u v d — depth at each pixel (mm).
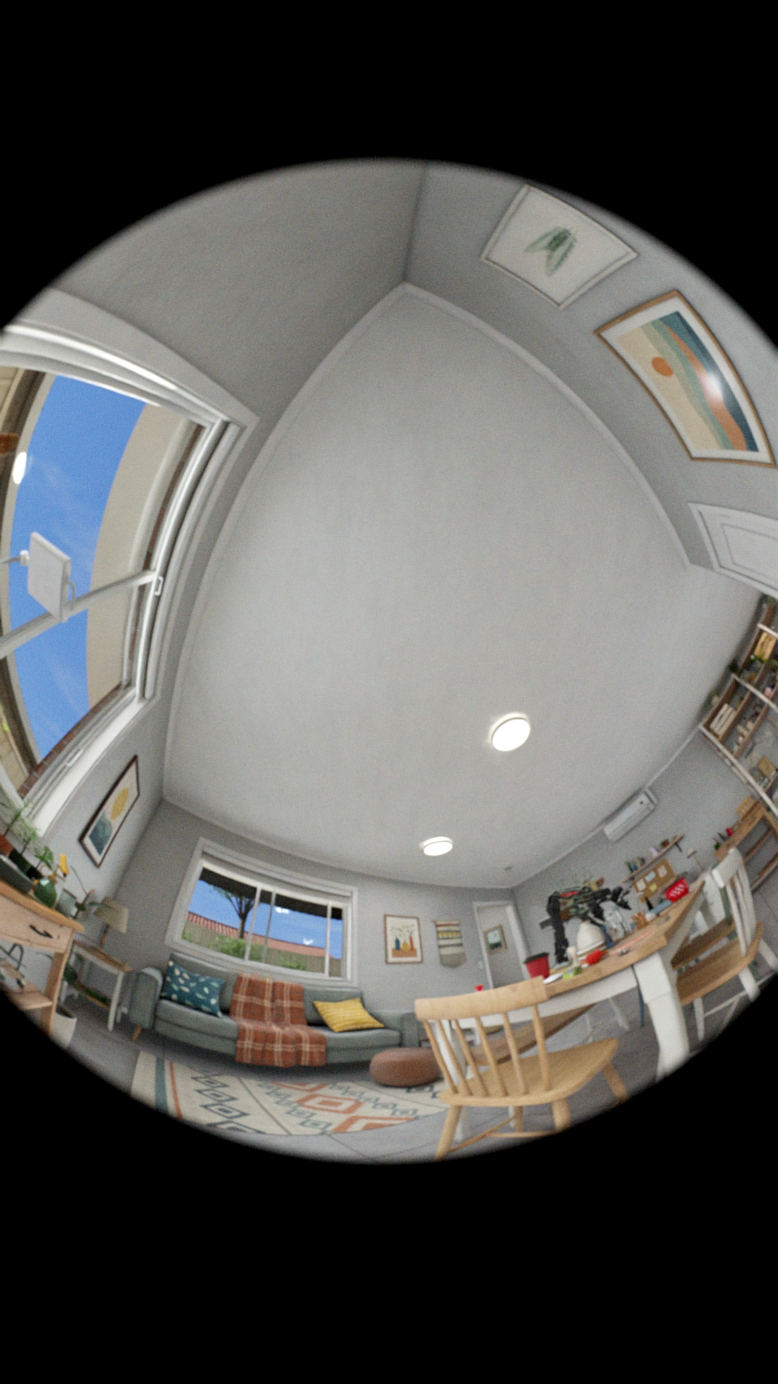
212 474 942
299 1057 558
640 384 566
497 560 1542
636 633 1778
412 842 2813
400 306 805
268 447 1195
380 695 1915
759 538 563
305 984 1543
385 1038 873
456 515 1427
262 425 1011
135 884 1482
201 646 1705
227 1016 765
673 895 716
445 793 2420
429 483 1347
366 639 1735
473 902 3327
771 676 1415
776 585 586
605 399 862
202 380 484
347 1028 955
